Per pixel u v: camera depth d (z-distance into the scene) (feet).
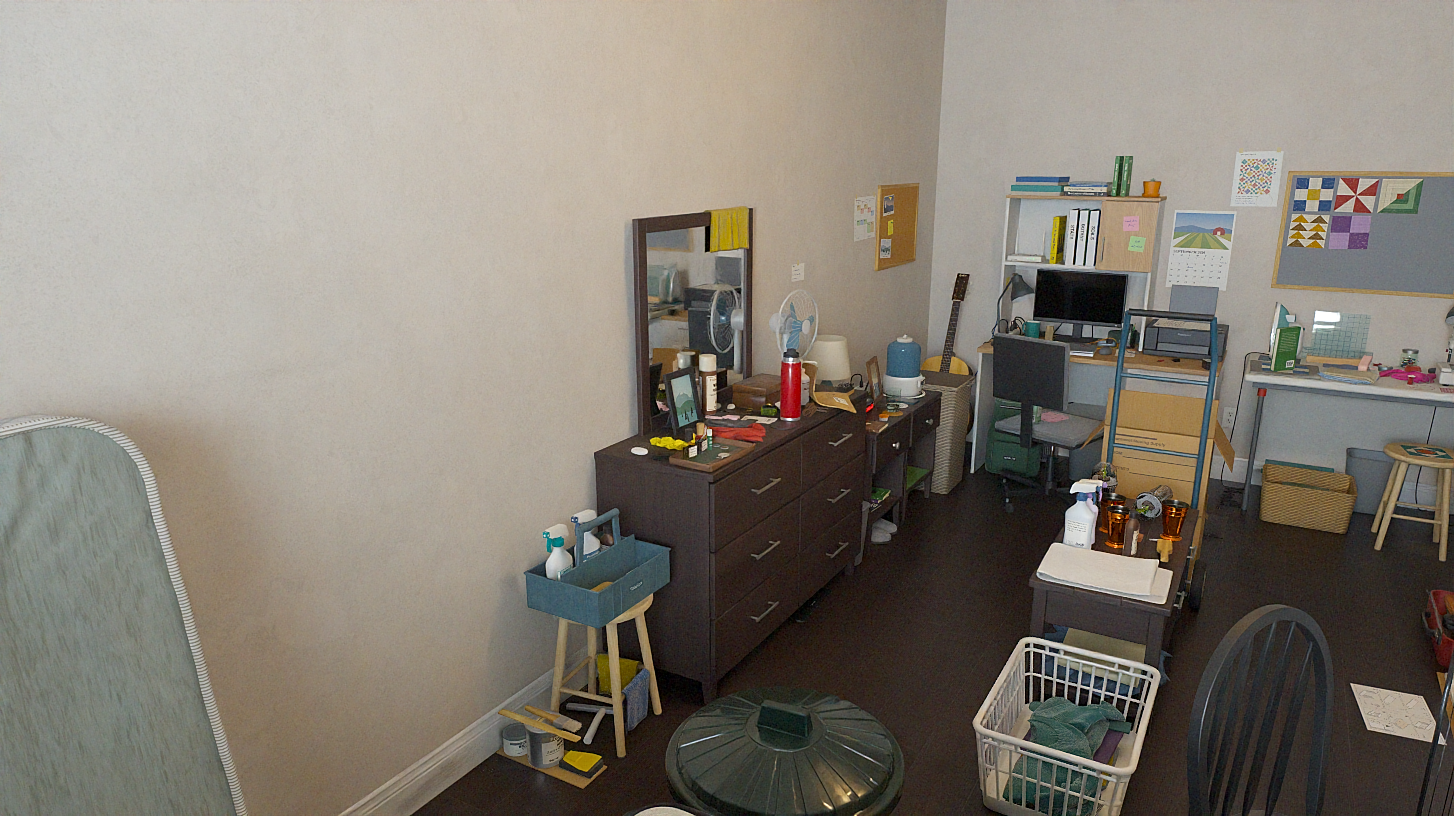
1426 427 15.721
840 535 12.669
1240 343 16.820
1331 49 15.191
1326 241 15.768
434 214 7.923
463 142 8.091
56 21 5.367
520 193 8.770
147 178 5.906
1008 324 18.513
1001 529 15.109
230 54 6.253
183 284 6.189
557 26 8.897
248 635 6.946
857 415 12.617
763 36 12.221
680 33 10.625
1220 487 17.037
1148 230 16.231
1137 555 10.528
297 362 6.993
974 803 8.722
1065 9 16.993
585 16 9.216
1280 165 15.898
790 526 11.229
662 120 10.551
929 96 17.859
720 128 11.621
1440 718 6.298
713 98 11.393
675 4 10.469
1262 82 15.759
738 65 11.786
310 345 7.068
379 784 8.247
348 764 7.919
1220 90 16.086
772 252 13.236
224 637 6.781
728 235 11.718
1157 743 9.616
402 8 7.372
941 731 9.810
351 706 7.863
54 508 4.998
